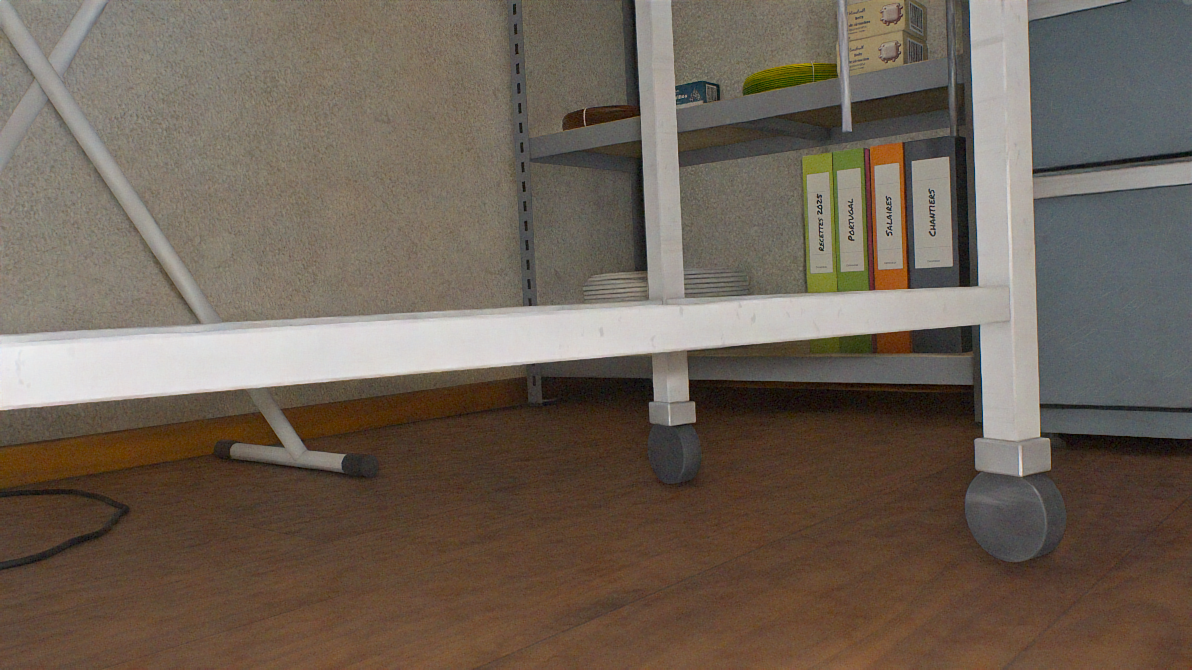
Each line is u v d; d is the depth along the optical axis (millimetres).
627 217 2297
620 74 2283
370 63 1754
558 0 2126
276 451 1366
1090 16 1126
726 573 747
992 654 561
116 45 1420
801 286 2051
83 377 410
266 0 1601
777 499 999
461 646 617
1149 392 1112
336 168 1699
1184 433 1114
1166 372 1100
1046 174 1167
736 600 682
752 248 2119
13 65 1318
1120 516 861
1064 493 961
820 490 1032
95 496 1185
